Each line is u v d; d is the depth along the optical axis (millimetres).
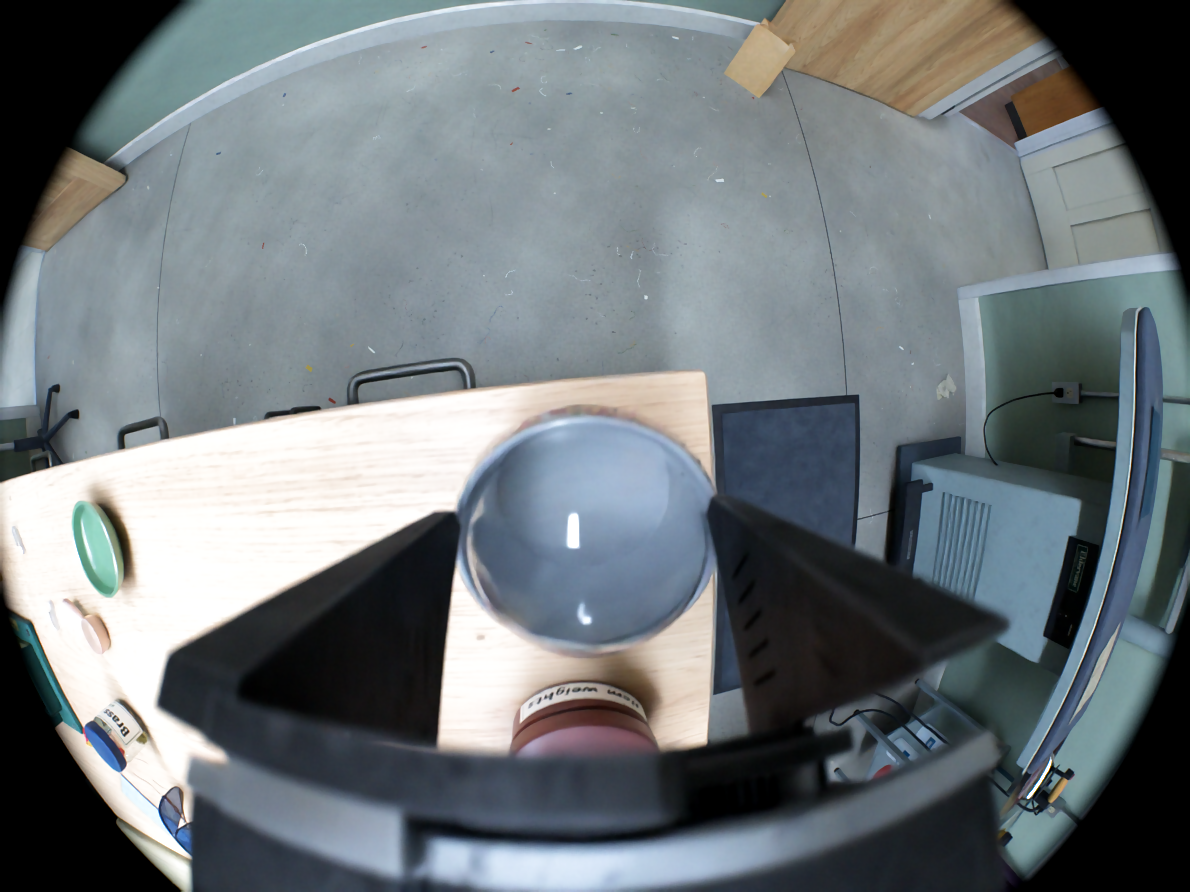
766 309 1115
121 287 798
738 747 64
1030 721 772
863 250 1133
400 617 82
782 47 774
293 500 212
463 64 902
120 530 189
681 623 251
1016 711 860
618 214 1032
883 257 1146
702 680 260
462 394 220
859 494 1232
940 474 1073
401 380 1018
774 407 1148
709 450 240
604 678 250
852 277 1139
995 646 1062
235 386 945
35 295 636
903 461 1207
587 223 1026
